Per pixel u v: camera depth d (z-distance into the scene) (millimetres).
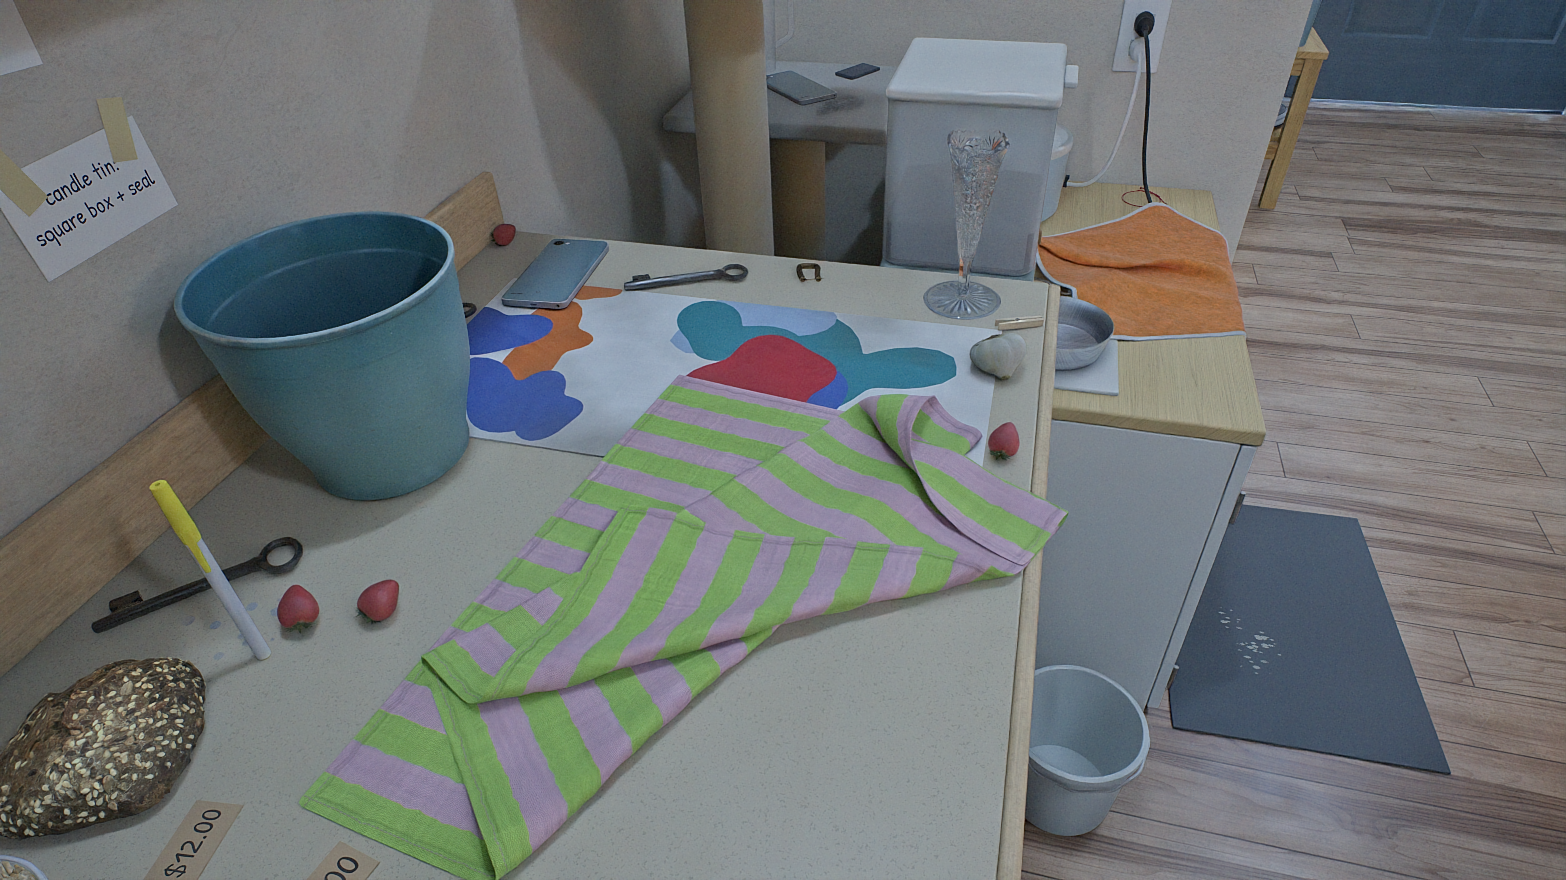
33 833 476
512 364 828
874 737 520
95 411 619
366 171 838
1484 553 1637
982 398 767
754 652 569
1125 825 1260
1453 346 2154
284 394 591
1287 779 1307
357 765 514
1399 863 1209
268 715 543
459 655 565
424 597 613
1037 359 814
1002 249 1018
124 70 605
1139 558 1203
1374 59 3333
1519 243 2542
